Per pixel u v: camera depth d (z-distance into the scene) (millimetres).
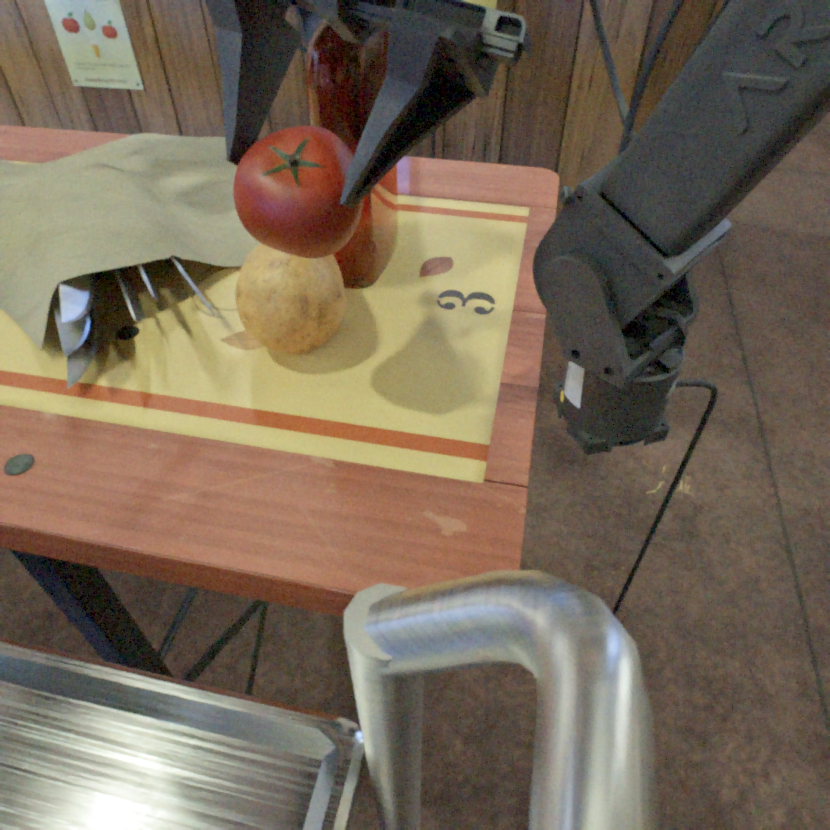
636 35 1361
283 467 368
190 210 576
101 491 356
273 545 331
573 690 123
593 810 107
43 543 346
